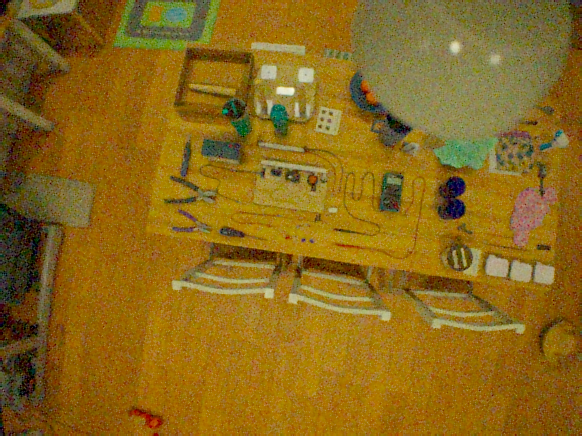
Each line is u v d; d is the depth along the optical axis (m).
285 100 1.351
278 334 2.040
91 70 2.168
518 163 1.328
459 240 1.327
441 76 0.432
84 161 2.121
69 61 2.175
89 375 2.023
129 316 2.050
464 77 0.421
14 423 1.993
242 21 2.185
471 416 1.996
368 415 2.002
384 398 2.009
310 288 1.371
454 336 2.034
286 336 2.039
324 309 2.049
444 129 0.519
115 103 2.148
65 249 2.081
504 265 1.277
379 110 1.335
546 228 1.329
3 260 1.756
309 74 1.357
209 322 2.046
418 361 2.024
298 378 2.021
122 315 2.050
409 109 0.510
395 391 2.012
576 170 2.105
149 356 2.032
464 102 0.450
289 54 1.384
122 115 2.142
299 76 1.356
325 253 1.325
